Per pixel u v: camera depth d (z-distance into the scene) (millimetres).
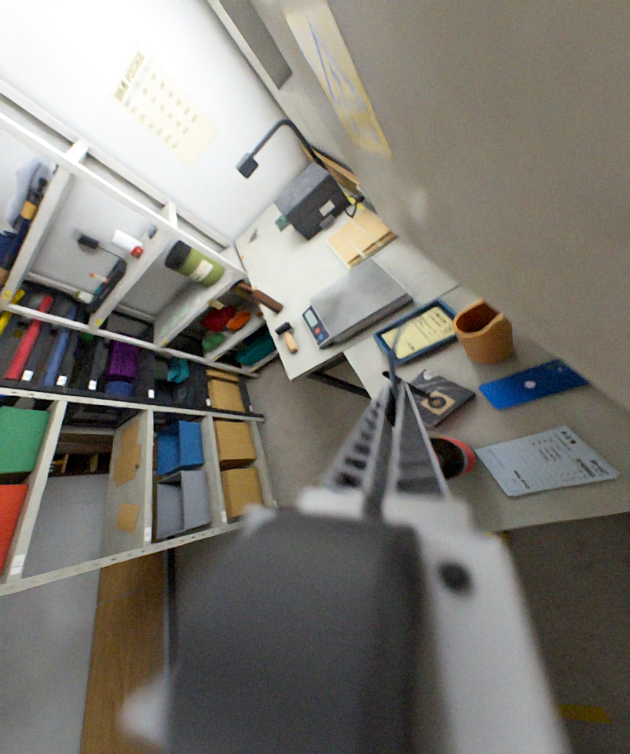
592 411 416
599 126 71
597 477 388
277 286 1072
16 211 934
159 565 2104
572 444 415
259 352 2048
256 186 1276
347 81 163
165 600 2000
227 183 1237
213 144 1099
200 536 1200
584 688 825
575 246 110
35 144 754
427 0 84
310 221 970
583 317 144
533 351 487
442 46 92
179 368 1994
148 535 1065
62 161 799
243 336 1768
